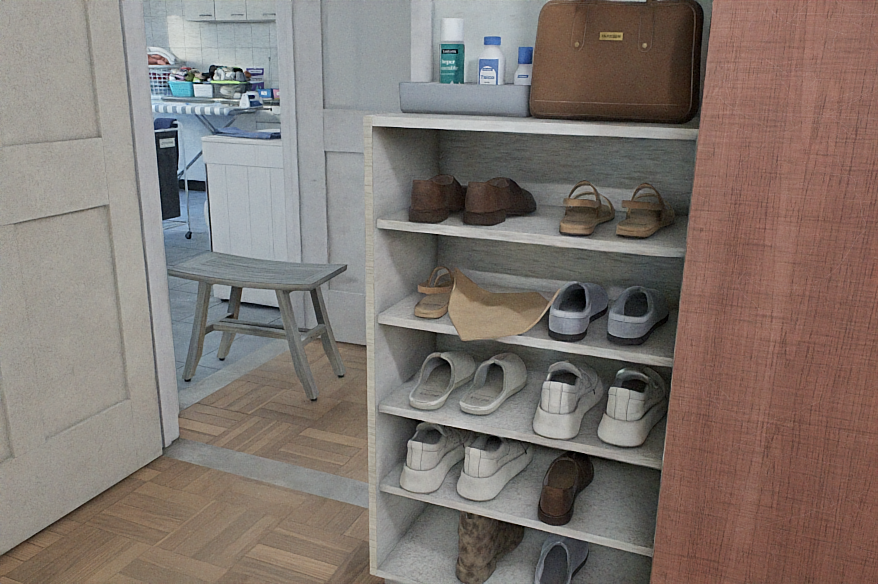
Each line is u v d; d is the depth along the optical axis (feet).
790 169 3.154
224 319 9.927
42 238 6.293
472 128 4.504
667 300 5.399
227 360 10.498
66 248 6.526
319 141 10.476
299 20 10.119
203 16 23.344
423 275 5.806
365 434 8.432
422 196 4.771
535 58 4.554
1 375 6.054
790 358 3.344
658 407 5.101
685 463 3.655
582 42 4.369
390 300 5.316
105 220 6.882
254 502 7.093
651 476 5.643
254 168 12.082
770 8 3.036
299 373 9.157
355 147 10.304
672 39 4.210
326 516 6.887
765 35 3.066
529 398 5.451
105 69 6.621
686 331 3.493
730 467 3.573
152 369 7.604
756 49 3.091
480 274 5.916
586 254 5.545
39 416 6.425
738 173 3.236
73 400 6.794
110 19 6.606
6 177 5.876
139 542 6.478
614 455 4.729
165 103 23.288
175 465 7.730
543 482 5.080
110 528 6.669
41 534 6.573
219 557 6.294
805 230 3.190
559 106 4.531
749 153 3.200
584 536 4.957
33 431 6.388
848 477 3.375
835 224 3.140
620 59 4.306
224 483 7.409
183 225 19.274
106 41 6.595
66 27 6.261
